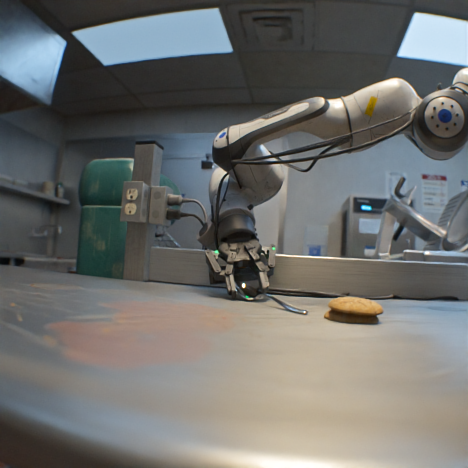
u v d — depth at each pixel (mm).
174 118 3678
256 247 665
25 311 311
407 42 2092
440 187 3085
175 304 488
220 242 677
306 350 263
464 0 1514
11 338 210
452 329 351
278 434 122
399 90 558
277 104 3472
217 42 2418
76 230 3802
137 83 3154
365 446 110
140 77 3034
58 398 133
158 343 256
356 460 100
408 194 1218
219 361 222
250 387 175
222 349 254
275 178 734
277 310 496
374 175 3229
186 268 876
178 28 2249
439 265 757
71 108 3729
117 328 293
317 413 142
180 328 321
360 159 3267
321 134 631
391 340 301
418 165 3148
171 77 3031
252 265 646
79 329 271
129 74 2973
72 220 3824
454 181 3061
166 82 3132
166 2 1974
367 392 168
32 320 277
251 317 418
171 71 2919
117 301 463
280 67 2746
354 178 3266
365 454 104
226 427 127
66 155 3915
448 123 470
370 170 3241
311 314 469
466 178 3036
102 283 709
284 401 157
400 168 3183
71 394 140
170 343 260
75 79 3029
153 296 563
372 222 2662
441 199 3075
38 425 114
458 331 337
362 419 134
